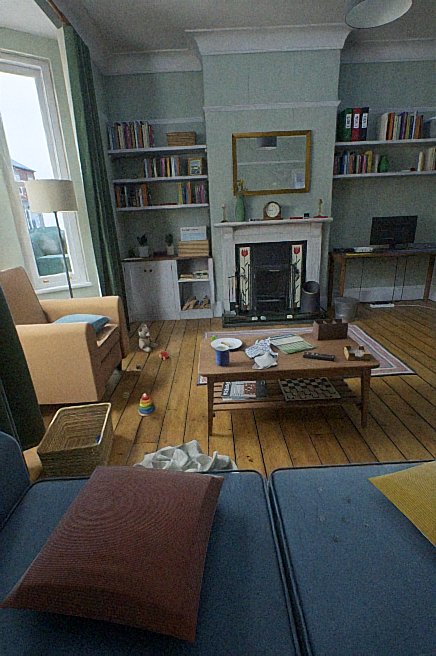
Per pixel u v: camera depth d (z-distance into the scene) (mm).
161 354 3021
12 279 2256
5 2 2146
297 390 2037
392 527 812
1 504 906
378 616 638
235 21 2968
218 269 3985
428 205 4107
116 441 1908
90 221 2744
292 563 761
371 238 4041
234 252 3846
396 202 4090
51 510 915
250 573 732
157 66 3556
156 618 591
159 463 1614
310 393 2001
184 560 665
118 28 2981
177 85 3640
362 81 3651
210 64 3284
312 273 3943
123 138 3595
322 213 3783
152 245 4225
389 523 823
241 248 3884
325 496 917
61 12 2308
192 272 4312
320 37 3187
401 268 4372
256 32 3126
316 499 910
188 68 3571
